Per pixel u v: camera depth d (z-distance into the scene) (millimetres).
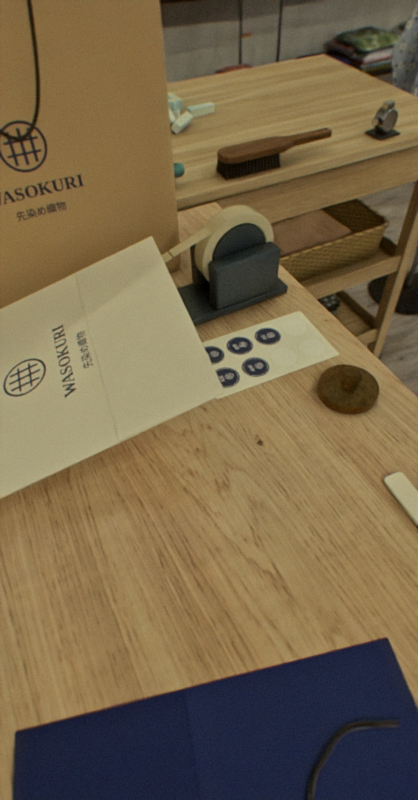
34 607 400
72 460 426
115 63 484
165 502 460
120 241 619
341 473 477
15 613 398
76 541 436
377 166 1134
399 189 2671
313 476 475
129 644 382
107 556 427
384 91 1258
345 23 2824
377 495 461
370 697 356
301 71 1362
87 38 460
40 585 412
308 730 343
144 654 377
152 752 336
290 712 350
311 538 435
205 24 2500
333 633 385
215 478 476
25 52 446
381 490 465
